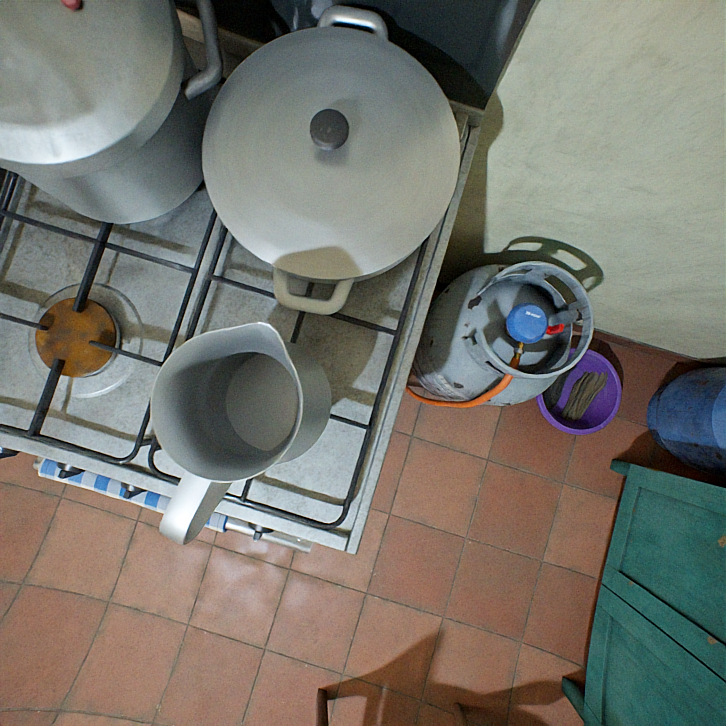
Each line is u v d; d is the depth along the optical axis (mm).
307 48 409
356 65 404
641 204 681
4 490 1385
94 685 1348
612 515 1382
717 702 950
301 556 1372
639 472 1223
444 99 411
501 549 1375
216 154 404
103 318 526
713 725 967
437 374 997
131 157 397
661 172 605
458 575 1369
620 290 1015
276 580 1367
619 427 1401
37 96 348
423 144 400
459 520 1380
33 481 1387
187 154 452
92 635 1356
